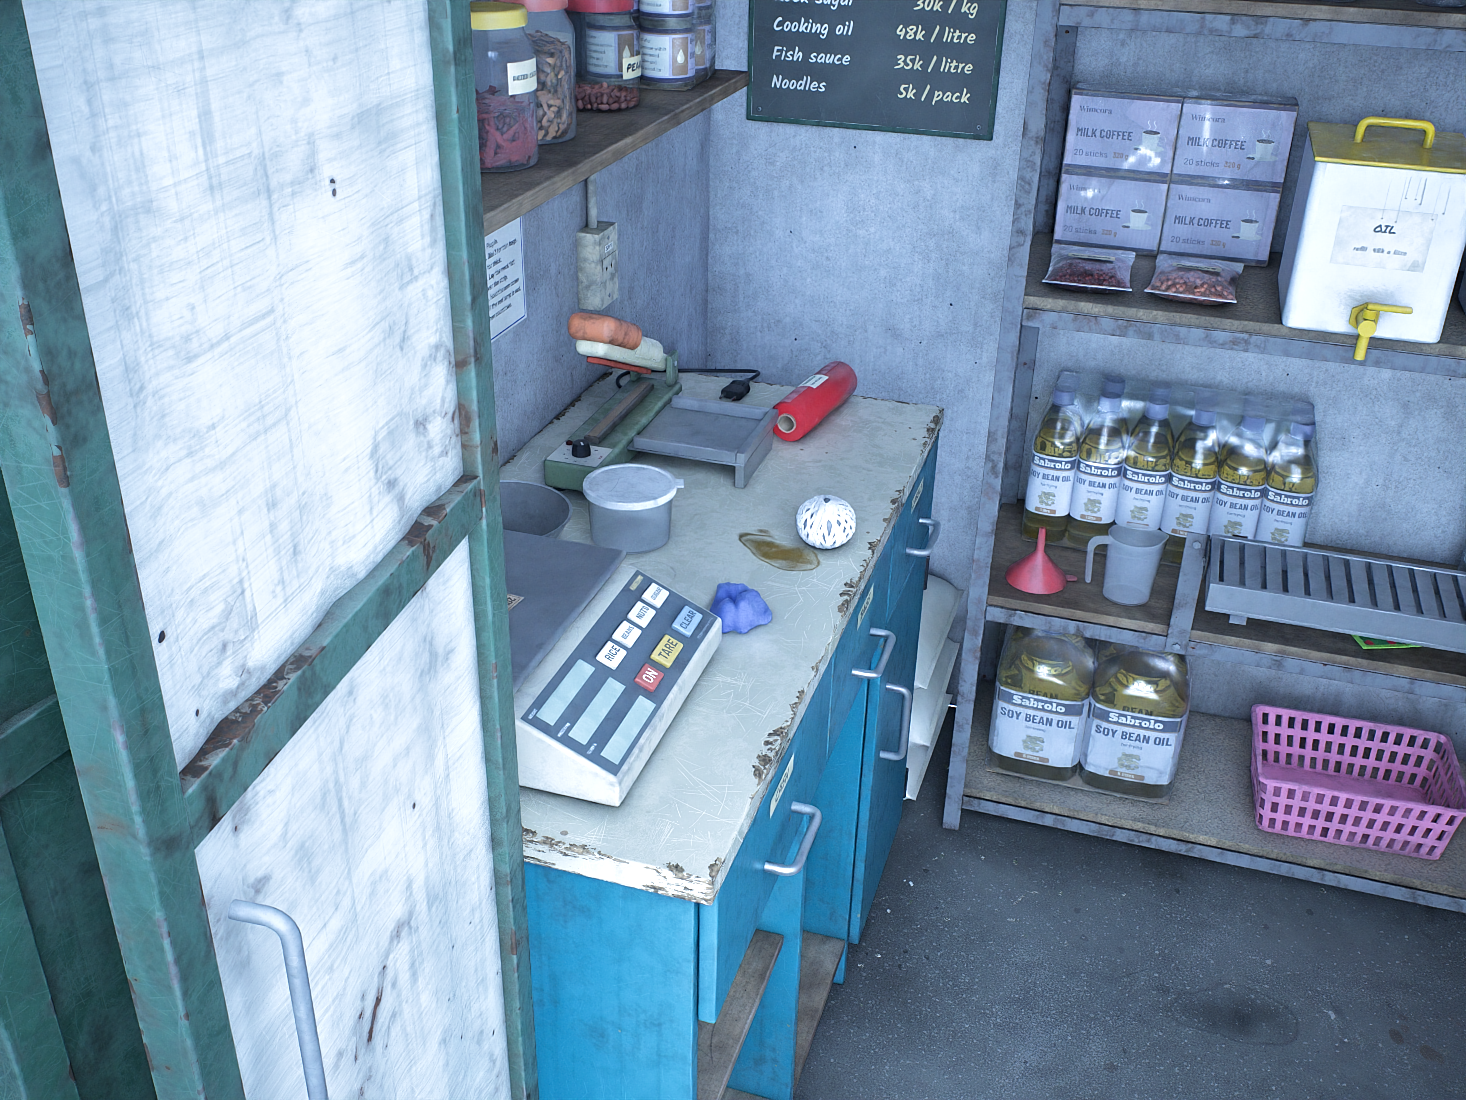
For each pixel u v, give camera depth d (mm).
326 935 836
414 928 975
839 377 2096
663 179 2368
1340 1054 2147
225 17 621
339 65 723
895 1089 2075
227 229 646
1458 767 2428
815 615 1594
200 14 605
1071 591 2378
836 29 2401
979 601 2367
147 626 600
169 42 586
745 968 1739
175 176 602
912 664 2294
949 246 2520
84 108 543
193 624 664
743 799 1301
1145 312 2071
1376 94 2203
